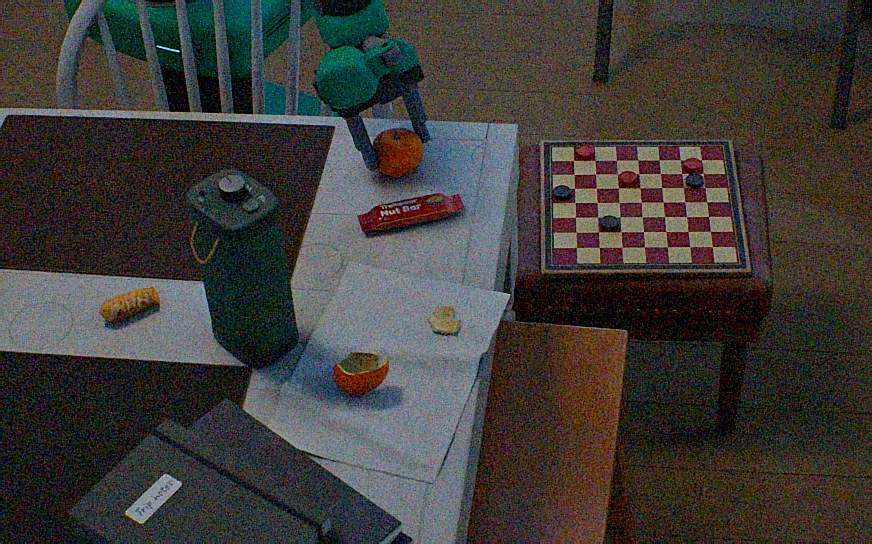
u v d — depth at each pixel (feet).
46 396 5.763
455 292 6.052
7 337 6.003
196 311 6.054
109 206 6.511
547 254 7.955
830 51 11.177
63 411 5.706
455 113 10.845
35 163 6.745
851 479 8.410
